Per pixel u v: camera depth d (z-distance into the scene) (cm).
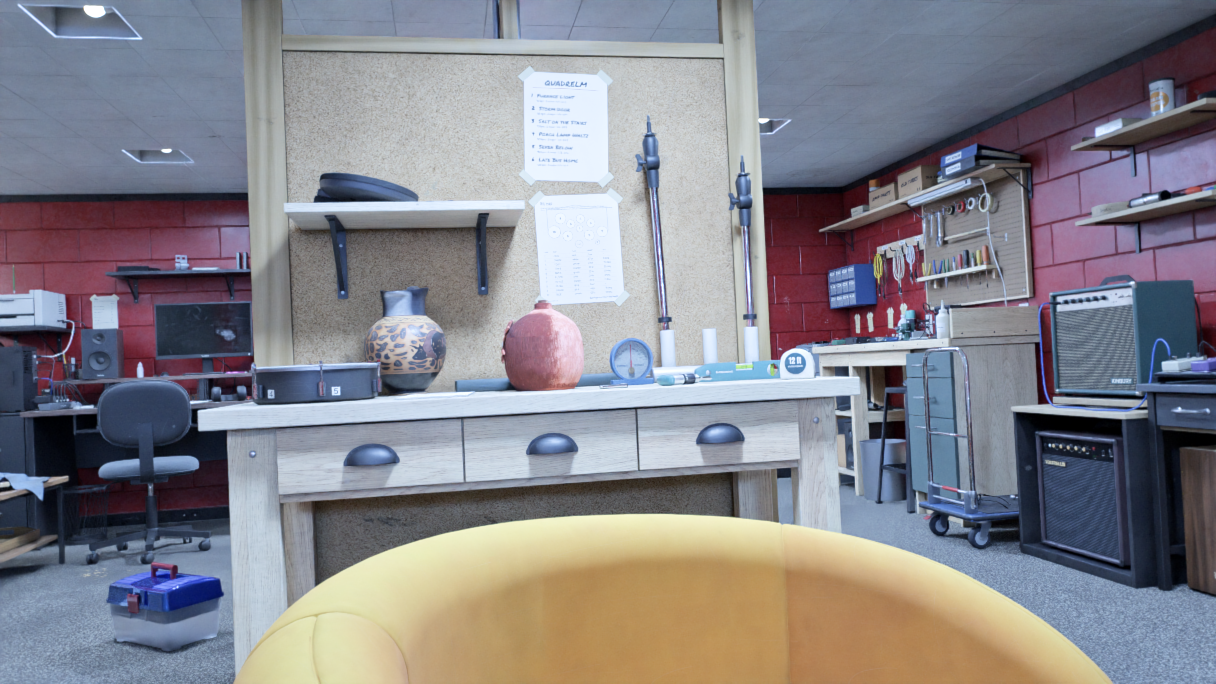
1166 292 320.3
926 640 91.8
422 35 314.9
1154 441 302.2
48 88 352.5
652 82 234.2
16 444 480.1
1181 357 320.6
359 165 219.9
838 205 637.8
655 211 222.9
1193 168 342.1
